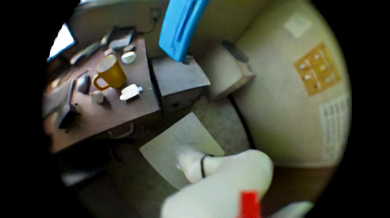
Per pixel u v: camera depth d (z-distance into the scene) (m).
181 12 0.115
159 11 0.254
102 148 0.234
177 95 0.535
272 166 0.084
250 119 1.142
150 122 0.405
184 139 0.402
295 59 0.344
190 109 1.060
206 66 0.967
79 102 0.098
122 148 0.566
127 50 0.229
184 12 0.110
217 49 0.710
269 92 0.759
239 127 1.271
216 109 1.221
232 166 0.109
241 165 0.102
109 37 0.168
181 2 0.098
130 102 0.197
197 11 0.092
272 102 0.755
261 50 0.638
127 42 0.243
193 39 0.654
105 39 0.156
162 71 0.492
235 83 0.749
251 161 0.101
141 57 0.272
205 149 0.420
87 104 0.119
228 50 0.705
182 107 0.938
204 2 0.074
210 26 0.545
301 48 0.233
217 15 0.428
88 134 0.097
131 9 0.159
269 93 0.763
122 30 0.214
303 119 0.402
